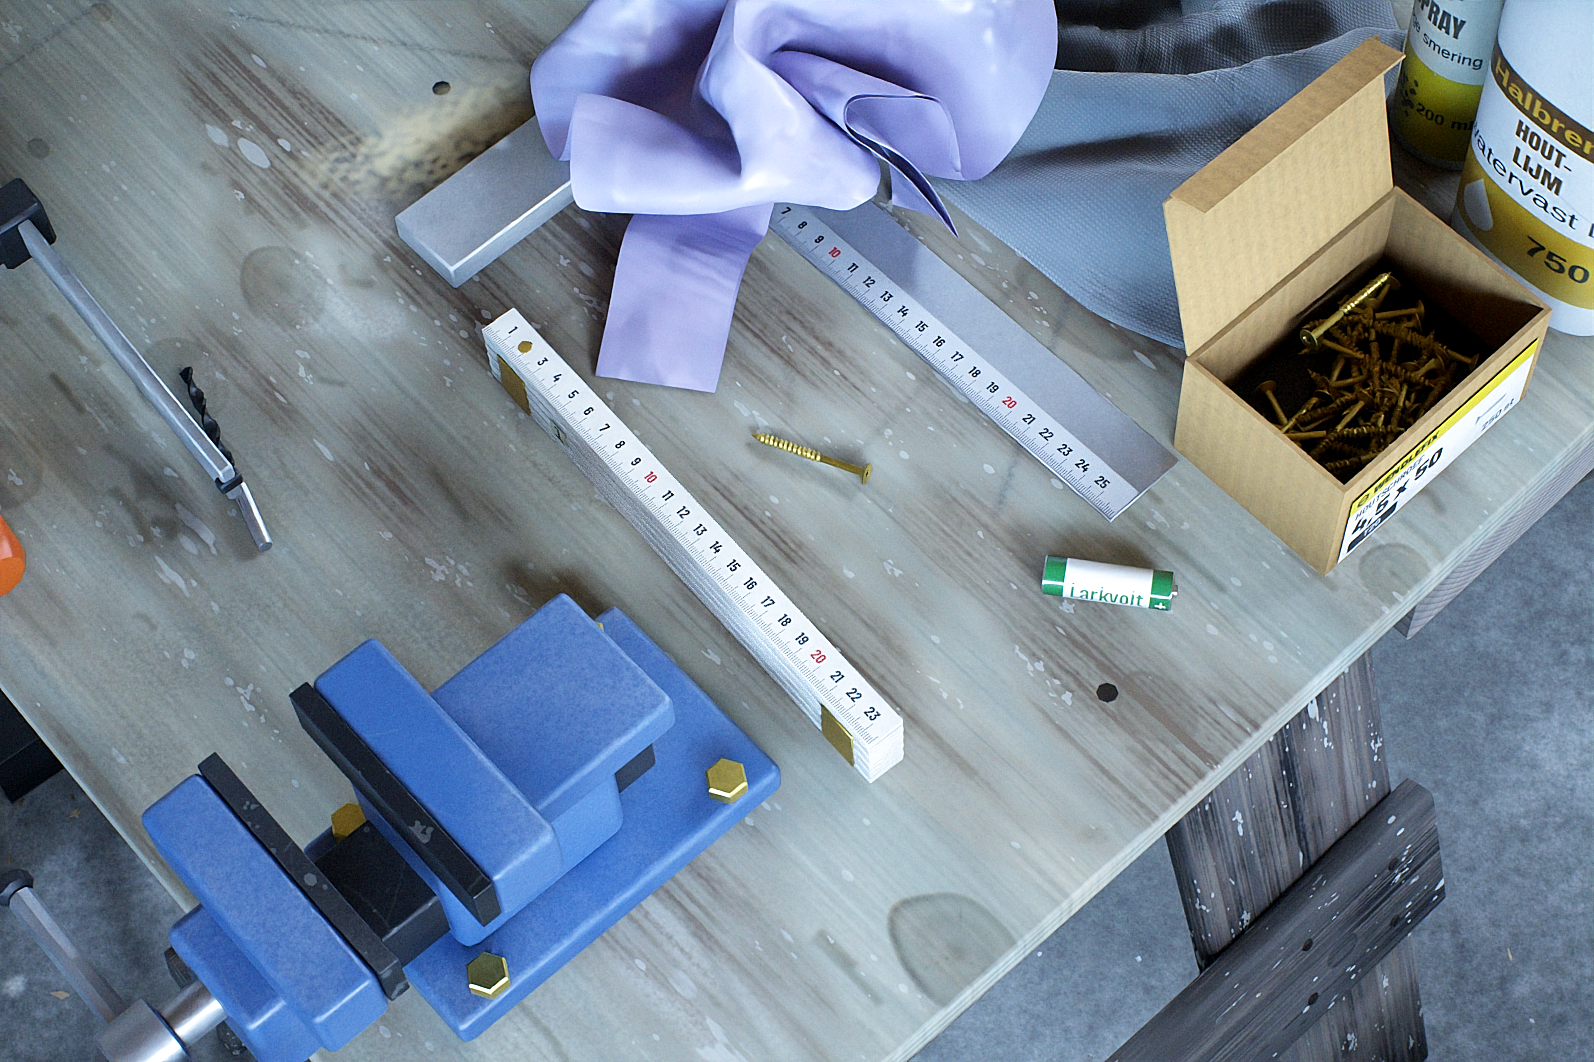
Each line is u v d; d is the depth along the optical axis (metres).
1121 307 1.109
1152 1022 1.555
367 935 0.872
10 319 1.133
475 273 1.132
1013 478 1.072
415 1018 0.968
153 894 1.926
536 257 1.136
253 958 0.879
